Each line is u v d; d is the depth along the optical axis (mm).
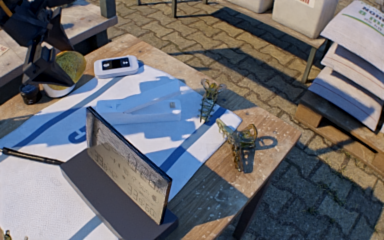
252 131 545
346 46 1258
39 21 376
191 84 629
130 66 637
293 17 1732
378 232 1135
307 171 1412
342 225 1192
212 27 2340
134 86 615
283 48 2184
